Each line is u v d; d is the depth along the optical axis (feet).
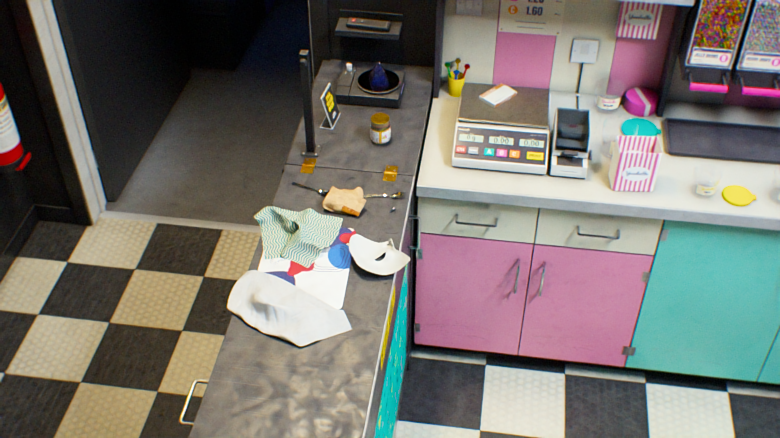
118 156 13.697
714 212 9.222
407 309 10.517
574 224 9.734
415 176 9.680
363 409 7.288
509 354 11.631
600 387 11.336
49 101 11.966
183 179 14.222
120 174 13.841
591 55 10.340
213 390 7.422
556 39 10.312
